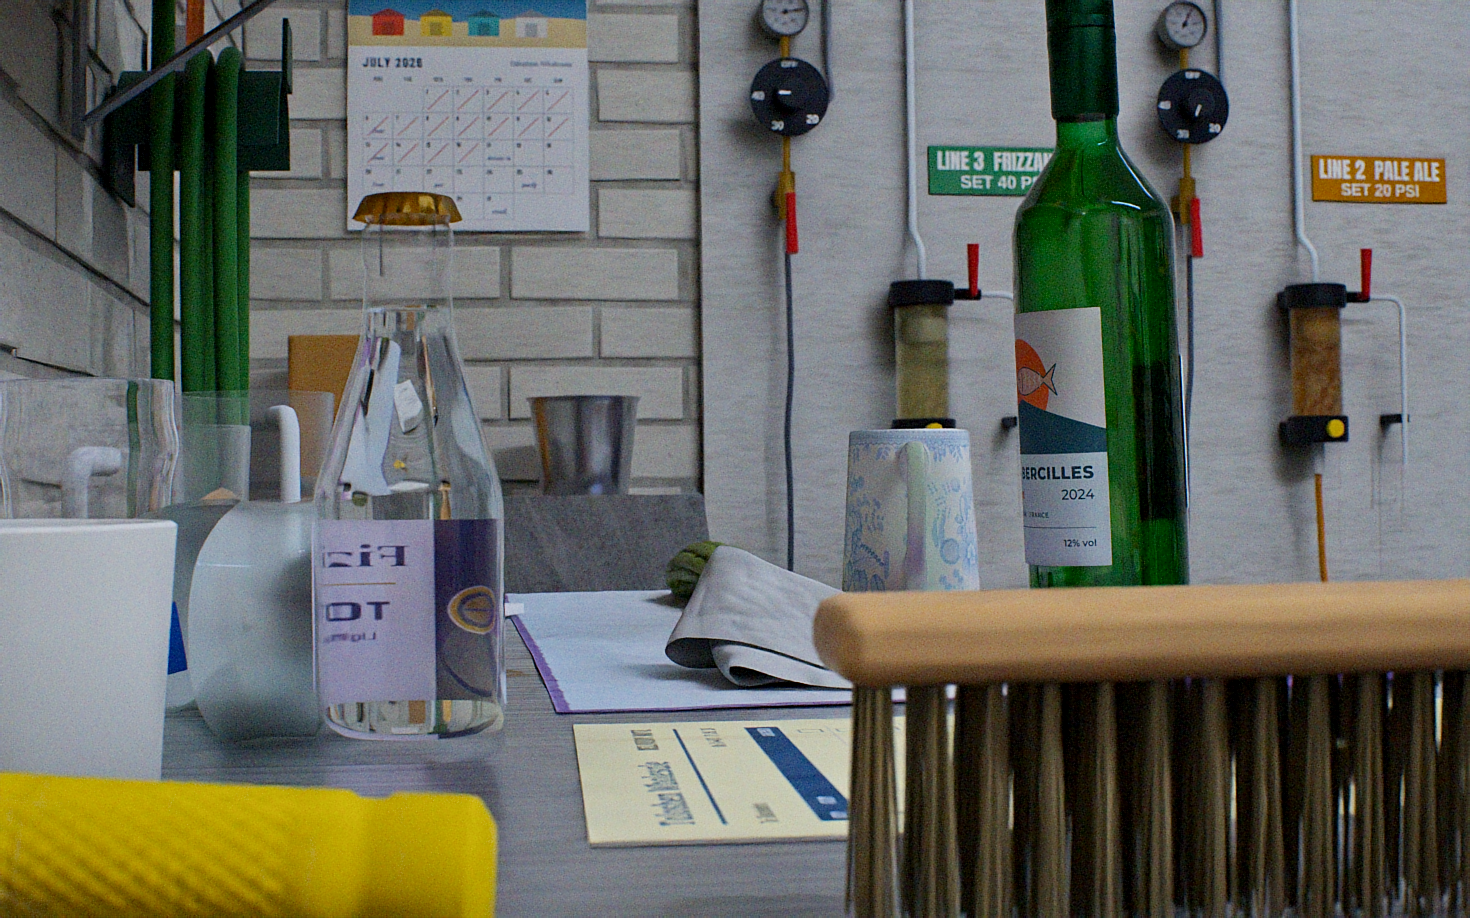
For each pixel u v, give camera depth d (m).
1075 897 0.347
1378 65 2.673
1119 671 0.334
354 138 2.474
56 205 1.241
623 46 2.536
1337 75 2.664
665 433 2.541
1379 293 2.669
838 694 0.726
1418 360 2.677
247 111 1.413
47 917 0.305
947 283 2.487
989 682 0.334
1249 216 2.642
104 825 0.308
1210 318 2.632
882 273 2.564
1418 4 2.684
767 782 0.517
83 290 1.331
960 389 2.578
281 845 0.308
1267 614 0.335
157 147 1.378
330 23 2.481
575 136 2.516
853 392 2.557
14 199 1.103
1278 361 2.646
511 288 2.513
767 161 2.543
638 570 2.160
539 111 2.509
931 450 1.041
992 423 2.584
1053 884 0.334
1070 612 0.333
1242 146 2.641
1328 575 2.654
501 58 2.503
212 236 1.388
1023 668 0.332
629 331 2.535
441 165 2.490
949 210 2.579
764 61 2.544
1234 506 2.634
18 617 0.424
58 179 1.241
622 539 2.189
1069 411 0.899
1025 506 0.928
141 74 1.430
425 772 0.550
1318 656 0.336
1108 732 0.336
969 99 2.585
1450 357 2.685
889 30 2.569
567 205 2.514
